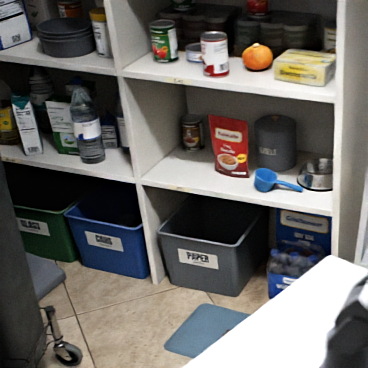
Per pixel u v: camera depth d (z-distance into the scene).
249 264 2.552
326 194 2.217
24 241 2.706
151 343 2.323
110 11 1.994
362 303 0.850
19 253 1.911
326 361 0.947
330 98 1.921
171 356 2.270
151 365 2.237
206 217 2.749
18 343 1.950
